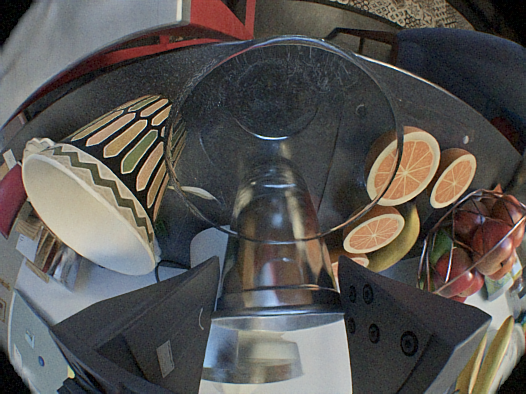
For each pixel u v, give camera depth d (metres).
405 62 0.281
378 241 0.189
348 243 0.187
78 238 0.080
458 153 0.105
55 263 0.196
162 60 0.098
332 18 0.592
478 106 0.258
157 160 0.087
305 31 0.661
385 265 0.244
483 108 0.257
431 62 0.233
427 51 0.213
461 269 0.136
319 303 0.070
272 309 0.064
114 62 0.303
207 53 0.099
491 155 0.133
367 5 0.492
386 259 0.239
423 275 0.234
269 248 0.090
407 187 0.130
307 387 0.187
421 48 0.220
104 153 0.055
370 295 0.053
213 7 0.088
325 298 0.073
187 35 0.115
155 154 0.086
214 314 0.074
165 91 0.116
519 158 0.112
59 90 0.636
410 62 0.266
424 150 0.103
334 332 0.256
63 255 0.219
